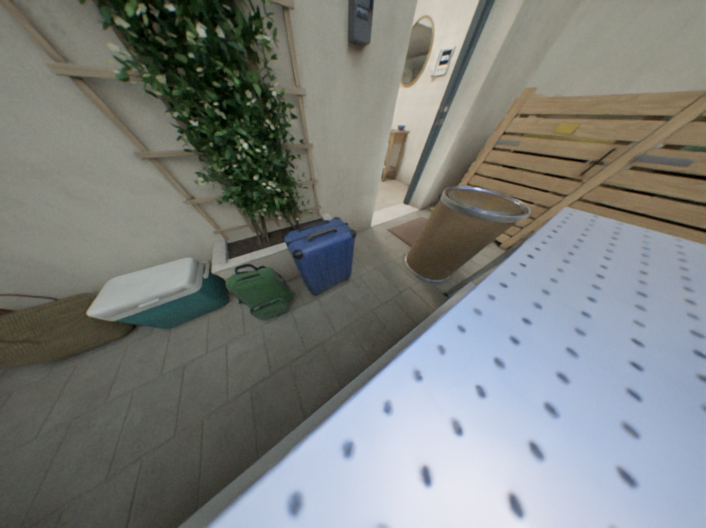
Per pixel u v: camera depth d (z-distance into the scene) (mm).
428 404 144
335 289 1062
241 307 944
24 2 323
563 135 929
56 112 417
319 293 1031
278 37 516
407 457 122
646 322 210
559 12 1009
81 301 721
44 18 340
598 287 254
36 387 654
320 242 654
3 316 624
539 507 107
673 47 888
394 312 944
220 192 738
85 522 445
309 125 734
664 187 756
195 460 528
